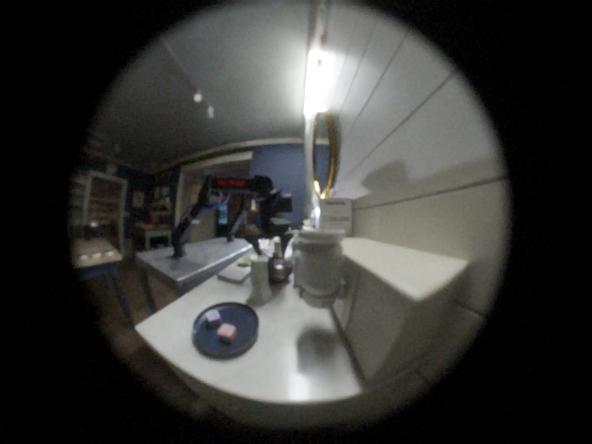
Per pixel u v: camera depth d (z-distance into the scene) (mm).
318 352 98
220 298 214
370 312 87
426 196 101
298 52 464
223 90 798
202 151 1967
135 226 1346
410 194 131
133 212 1598
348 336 112
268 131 1706
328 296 133
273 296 253
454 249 53
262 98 1031
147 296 245
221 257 477
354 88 208
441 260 60
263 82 801
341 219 334
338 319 152
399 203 158
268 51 445
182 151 1757
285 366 78
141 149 1103
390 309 62
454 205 56
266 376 62
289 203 343
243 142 1936
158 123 830
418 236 114
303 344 116
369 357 57
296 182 1916
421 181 106
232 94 889
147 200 2077
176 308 133
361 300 110
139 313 372
